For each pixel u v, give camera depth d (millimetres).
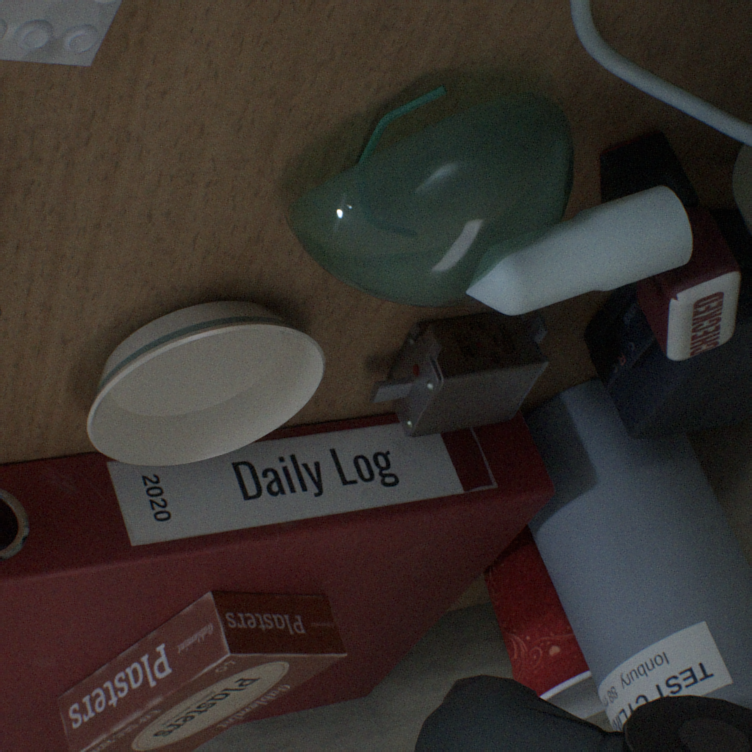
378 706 948
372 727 939
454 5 501
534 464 731
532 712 151
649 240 541
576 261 535
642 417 684
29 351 581
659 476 742
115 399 620
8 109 470
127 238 545
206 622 689
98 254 546
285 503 674
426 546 732
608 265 539
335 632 735
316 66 503
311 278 606
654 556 722
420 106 525
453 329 664
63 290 557
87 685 734
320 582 727
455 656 981
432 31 508
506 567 829
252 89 502
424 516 698
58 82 468
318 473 688
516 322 675
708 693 692
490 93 547
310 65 502
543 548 766
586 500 743
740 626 708
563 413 760
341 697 907
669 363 664
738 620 710
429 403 661
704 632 703
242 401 650
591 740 149
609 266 539
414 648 976
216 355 619
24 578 616
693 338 596
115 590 655
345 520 680
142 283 570
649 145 598
